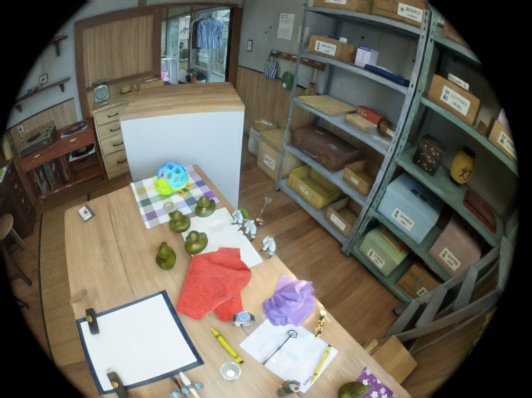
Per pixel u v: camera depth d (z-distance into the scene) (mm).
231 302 660
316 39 1300
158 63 2107
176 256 763
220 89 1606
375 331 1253
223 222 922
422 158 1071
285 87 2165
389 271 1443
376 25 1151
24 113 1356
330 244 1820
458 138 1043
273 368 524
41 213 1651
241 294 701
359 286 1532
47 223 1577
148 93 1512
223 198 1027
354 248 1675
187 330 586
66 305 1096
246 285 693
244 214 1763
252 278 749
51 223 1589
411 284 1306
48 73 1338
